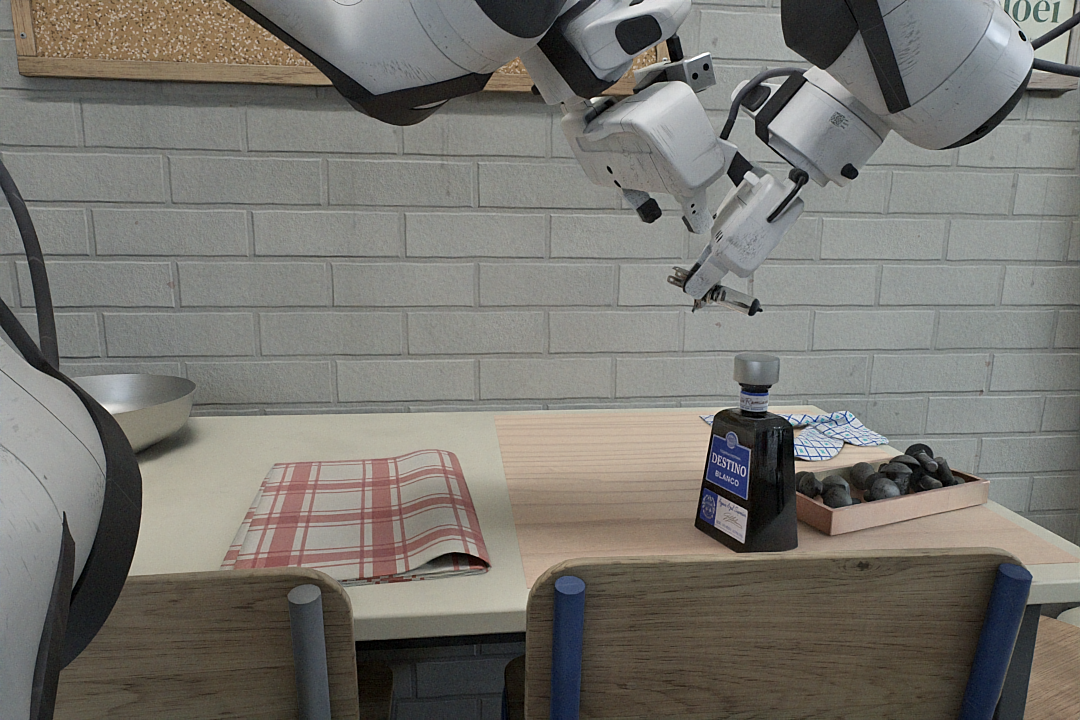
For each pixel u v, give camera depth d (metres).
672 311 1.181
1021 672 0.706
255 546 0.664
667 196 1.143
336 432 1.040
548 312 1.157
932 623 0.570
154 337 1.094
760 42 1.113
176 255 1.075
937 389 1.264
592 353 1.179
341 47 0.505
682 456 0.952
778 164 1.154
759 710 0.585
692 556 0.537
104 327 1.083
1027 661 0.704
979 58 0.476
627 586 0.536
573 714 0.544
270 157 1.064
